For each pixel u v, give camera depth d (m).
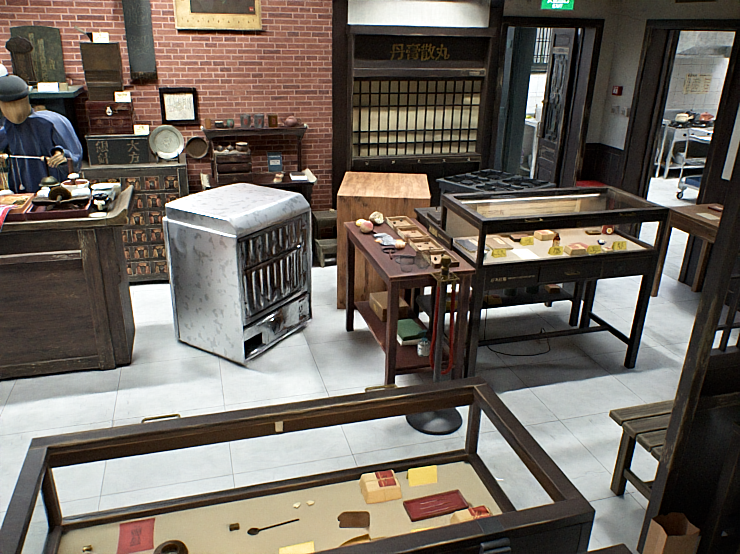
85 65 4.481
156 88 4.966
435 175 5.877
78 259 3.530
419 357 3.605
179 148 4.852
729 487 2.253
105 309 3.661
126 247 4.878
